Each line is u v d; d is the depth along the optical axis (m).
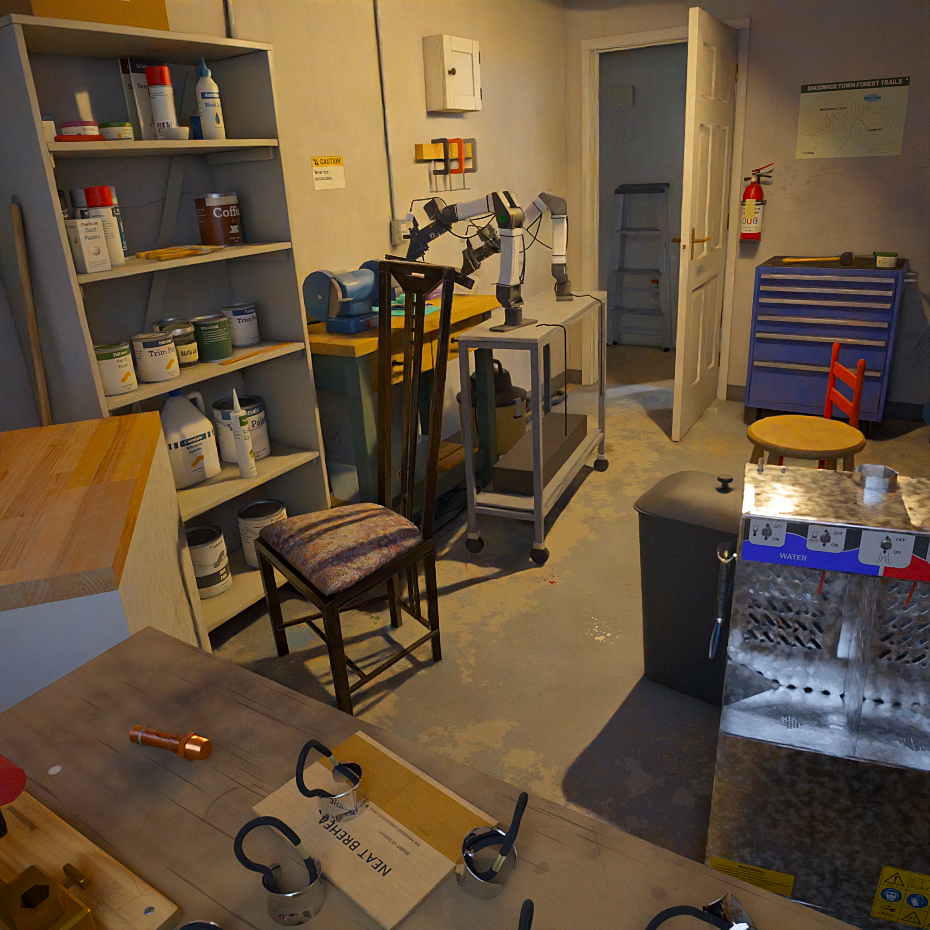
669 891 0.547
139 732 0.721
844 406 2.837
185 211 2.332
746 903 0.533
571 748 1.881
